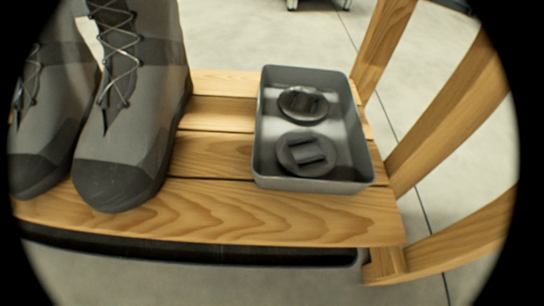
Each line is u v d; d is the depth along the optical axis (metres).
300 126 0.401
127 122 0.273
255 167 0.323
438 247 0.238
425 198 0.525
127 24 0.251
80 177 0.244
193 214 0.300
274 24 1.020
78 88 0.345
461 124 0.246
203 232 0.287
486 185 0.558
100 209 0.260
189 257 0.417
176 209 0.302
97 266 0.395
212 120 0.403
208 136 0.381
